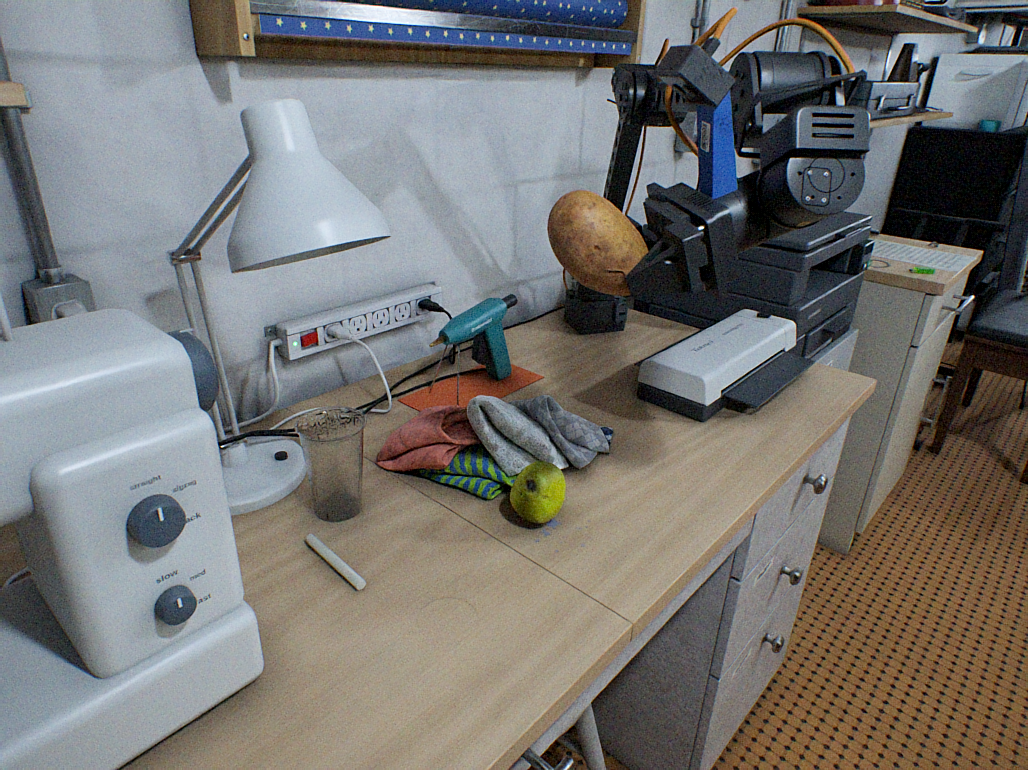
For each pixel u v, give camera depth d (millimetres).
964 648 1570
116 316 494
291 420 977
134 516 439
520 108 1245
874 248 1795
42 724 440
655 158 1642
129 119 777
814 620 1637
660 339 1311
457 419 871
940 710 1414
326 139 970
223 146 865
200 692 517
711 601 1024
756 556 1001
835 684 1467
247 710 541
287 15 770
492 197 1261
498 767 515
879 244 1840
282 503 794
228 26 741
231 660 530
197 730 524
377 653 597
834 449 1184
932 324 1637
